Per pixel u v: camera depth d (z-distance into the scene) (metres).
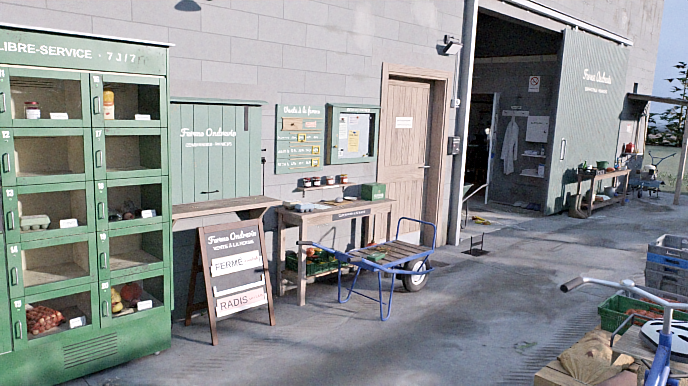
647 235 7.364
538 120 8.829
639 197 10.740
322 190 4.732
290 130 4.328
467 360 3.441
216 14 3.709
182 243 3.786
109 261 2.946
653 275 4.393
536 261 5.829
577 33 8.130
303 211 4.190
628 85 10.517
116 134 2.868
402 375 3.213
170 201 3.160
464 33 6.000
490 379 3.209
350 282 4.876
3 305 2.594
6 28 2.431
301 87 4.374
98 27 3.157
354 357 3.418
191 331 3.703
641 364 2.960
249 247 3.775
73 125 2.703
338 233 4.971
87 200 2.810
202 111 3.716
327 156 4.692
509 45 13.991
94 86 2.749
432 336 3.785
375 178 5.244
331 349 3.517
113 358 3.099
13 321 2.637
